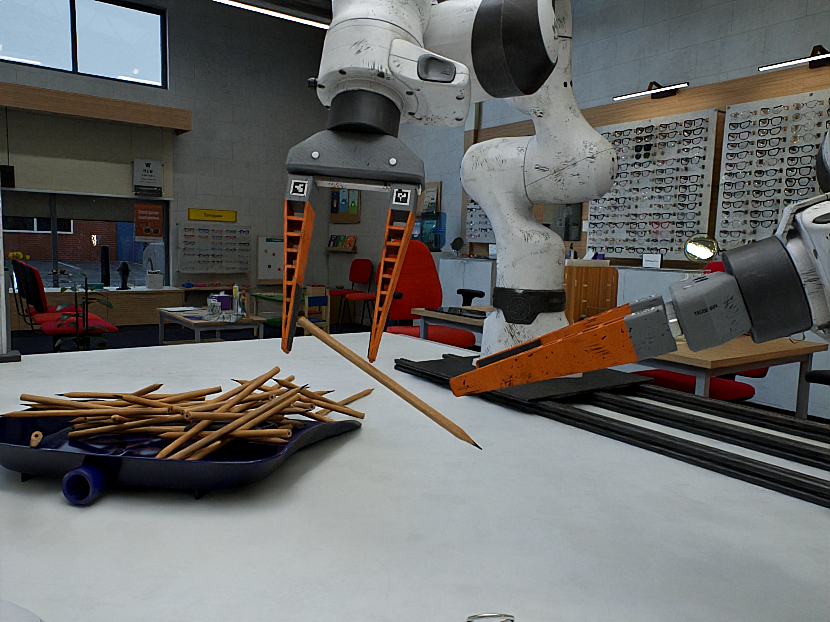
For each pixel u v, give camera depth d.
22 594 0.422
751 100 4.146
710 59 4.375
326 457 0.697
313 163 0.519
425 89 0.521
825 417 3.587
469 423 0.845
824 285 0.355
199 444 0.600
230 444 0.680
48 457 0.576
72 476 0.558
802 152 3.801
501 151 1.025
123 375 1.073
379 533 0.520
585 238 5.253
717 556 0.501
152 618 0.398
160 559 0.470
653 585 0.455
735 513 0.584
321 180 0.528
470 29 0.568
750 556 0.504
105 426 0.689
